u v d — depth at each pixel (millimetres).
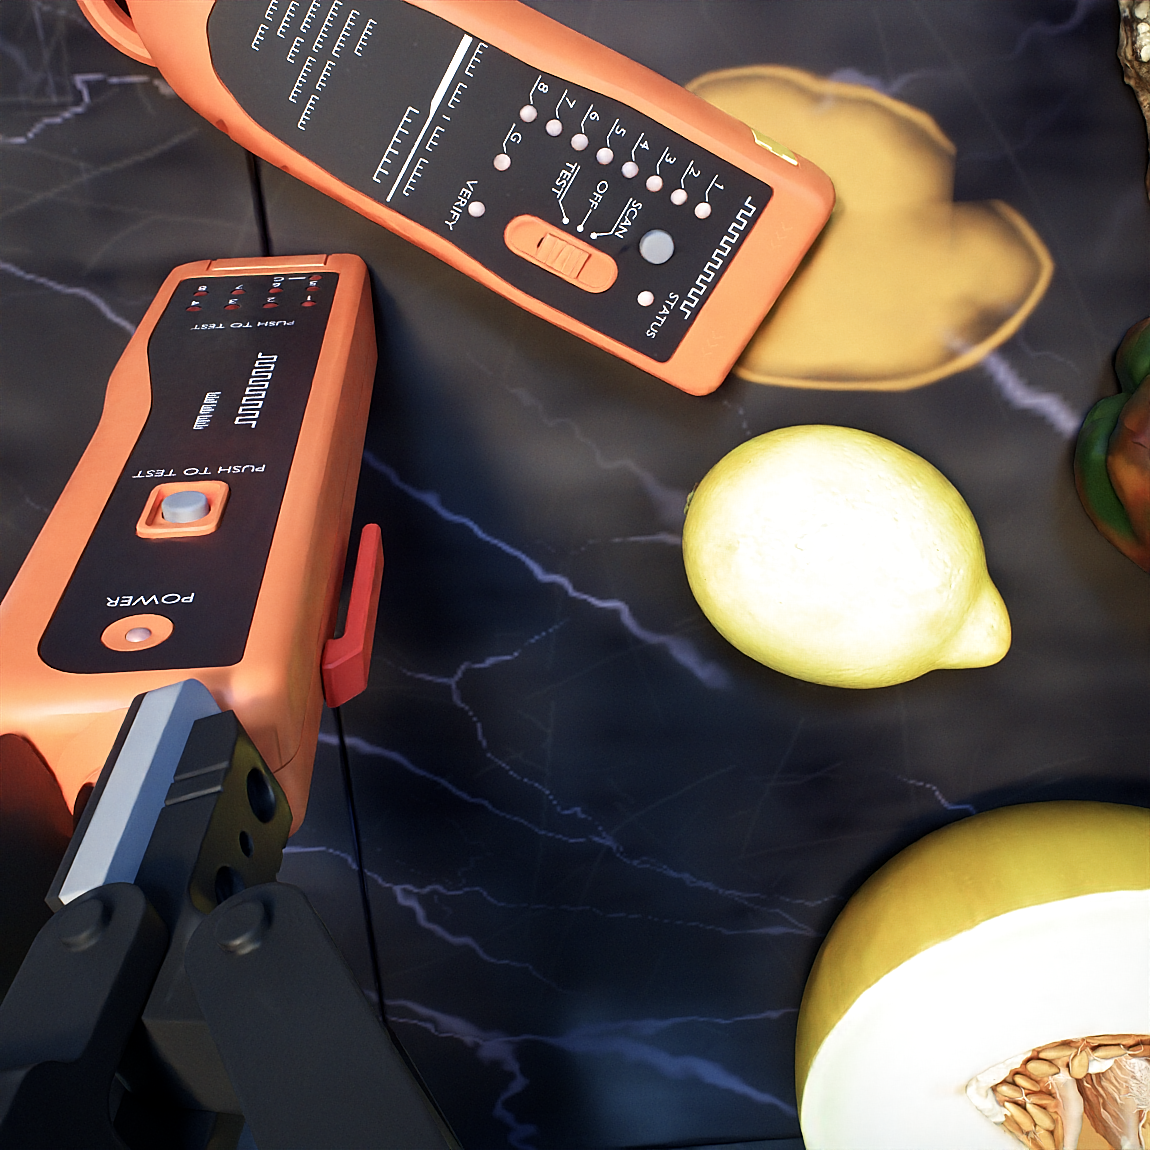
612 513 385
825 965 381
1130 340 346
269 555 217
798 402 373
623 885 447
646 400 371
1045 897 349
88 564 217
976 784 436
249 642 196
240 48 295
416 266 350
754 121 338
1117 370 353
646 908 452
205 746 170
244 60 296
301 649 207
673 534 390
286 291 323
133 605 206
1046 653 415
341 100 301
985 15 331
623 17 326
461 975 461
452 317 357
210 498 236
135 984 136
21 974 139
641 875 445
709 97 335
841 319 363
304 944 128
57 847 186
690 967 465
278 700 192
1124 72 335
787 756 427
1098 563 402
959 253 356
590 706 414
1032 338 369
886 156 344
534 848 438
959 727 426
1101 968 358
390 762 420
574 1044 478
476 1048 476
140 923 139
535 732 418
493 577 393
